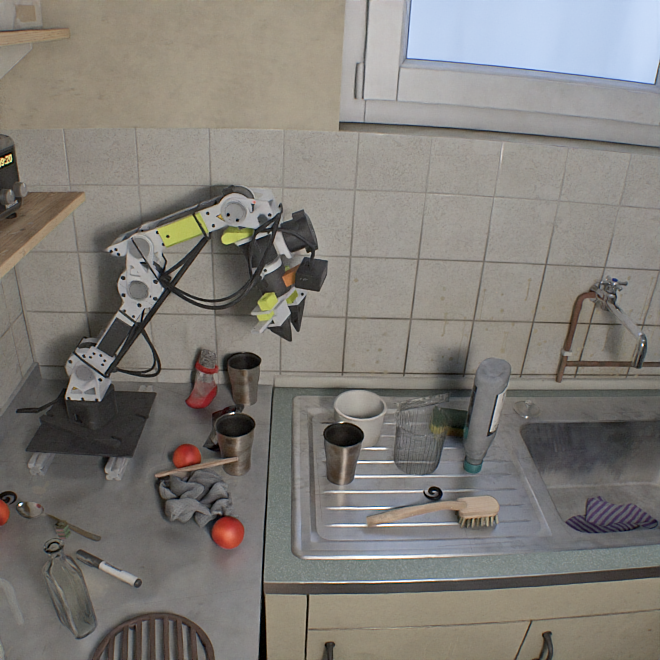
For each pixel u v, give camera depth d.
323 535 1.070
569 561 1.023
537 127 1.331
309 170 1.241
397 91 1.265
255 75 1.142
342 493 1.169
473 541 1.061
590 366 1.480
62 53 1.096
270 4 1.078
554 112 1.296
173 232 1.029
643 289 1.412
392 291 1.385
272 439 1.301
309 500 1.139
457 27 1.230
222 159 1.220
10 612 0.868
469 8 1.211
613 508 1.402
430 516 1.123
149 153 1.205
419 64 1.246
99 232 1.280
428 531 1.088
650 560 1.024
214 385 1.416
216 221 1.027
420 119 1.314
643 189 1.288
